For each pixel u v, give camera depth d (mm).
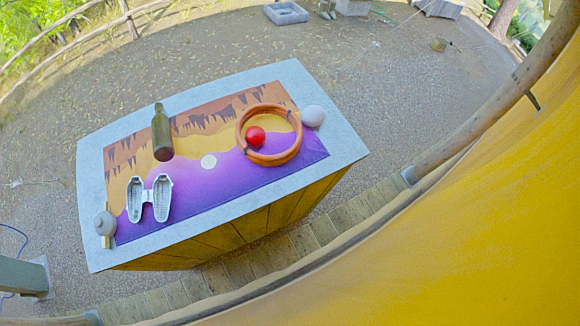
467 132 871
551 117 309
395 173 1474
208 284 1059
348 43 2183
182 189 530
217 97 678
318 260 1157
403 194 1399
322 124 659
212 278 1078
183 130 610
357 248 1084
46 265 867
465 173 883
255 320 597
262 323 536
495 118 694
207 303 1005
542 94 577
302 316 462
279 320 507
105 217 435
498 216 267
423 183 1451
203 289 1042
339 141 636
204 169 561
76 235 1042
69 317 598
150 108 642
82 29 2299
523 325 56
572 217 74
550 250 87
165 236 472
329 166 596
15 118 1415
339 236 1245
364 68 1989
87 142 565
